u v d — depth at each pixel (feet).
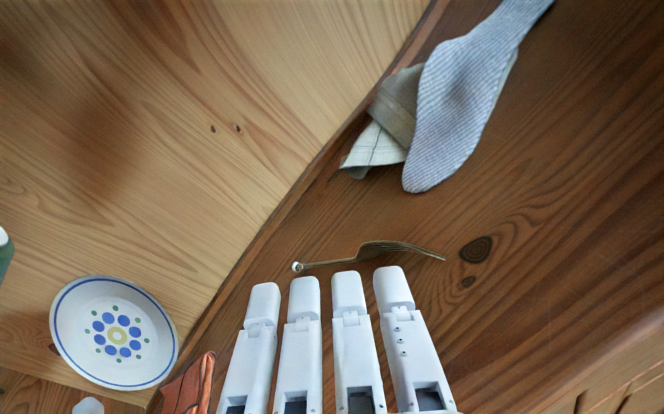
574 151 0.397
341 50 0.895
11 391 1.400
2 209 0.943
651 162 0.327
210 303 1.609
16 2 0.685
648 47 0.373
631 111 0.359
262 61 0.866
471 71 0.568
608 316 0.325
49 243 1.101
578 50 0.441
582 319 0.349
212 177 1.142
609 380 0.570
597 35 0.427
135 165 1.007
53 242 1.105
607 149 0.365
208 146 1.041
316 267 0.898
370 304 0.677
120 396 1.916
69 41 0.729
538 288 0.404
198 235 1.322
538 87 0.474
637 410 1.137
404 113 0.716
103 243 1.195
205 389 1.206
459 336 0.492
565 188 0.396
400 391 0.270
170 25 0.753
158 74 0.817
